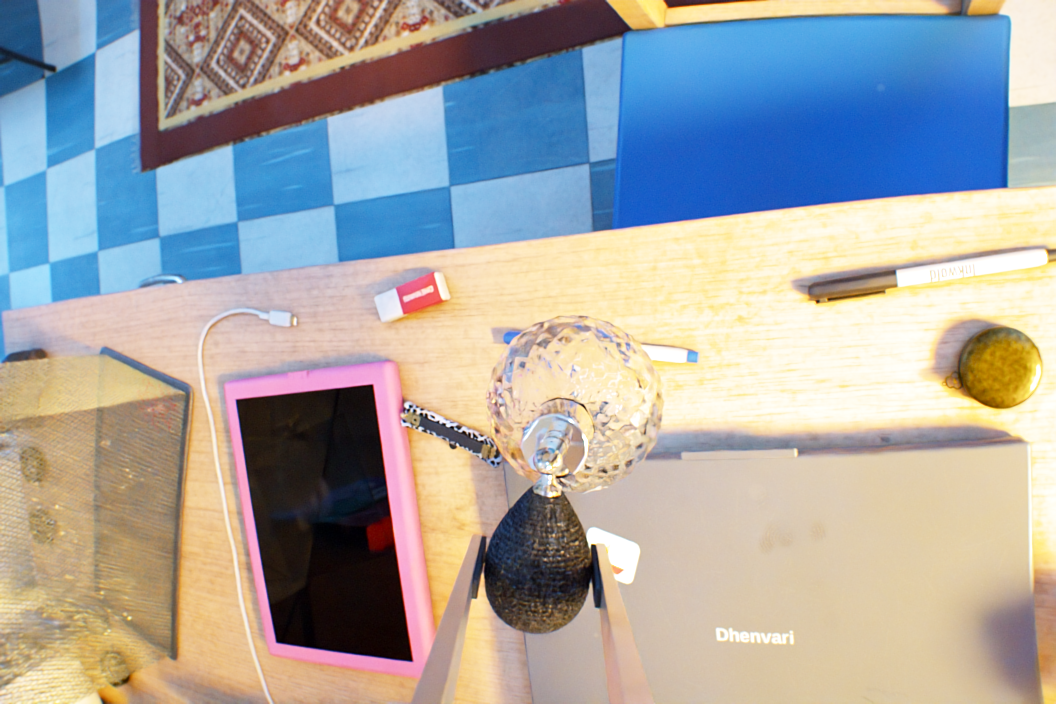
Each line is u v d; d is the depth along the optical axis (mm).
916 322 397
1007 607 361
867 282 397
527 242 498
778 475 413
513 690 532
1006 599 361
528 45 1285
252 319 618
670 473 441
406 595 547
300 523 589
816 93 681
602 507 462
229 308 630
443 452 543
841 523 399
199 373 654
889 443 408
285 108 1544
